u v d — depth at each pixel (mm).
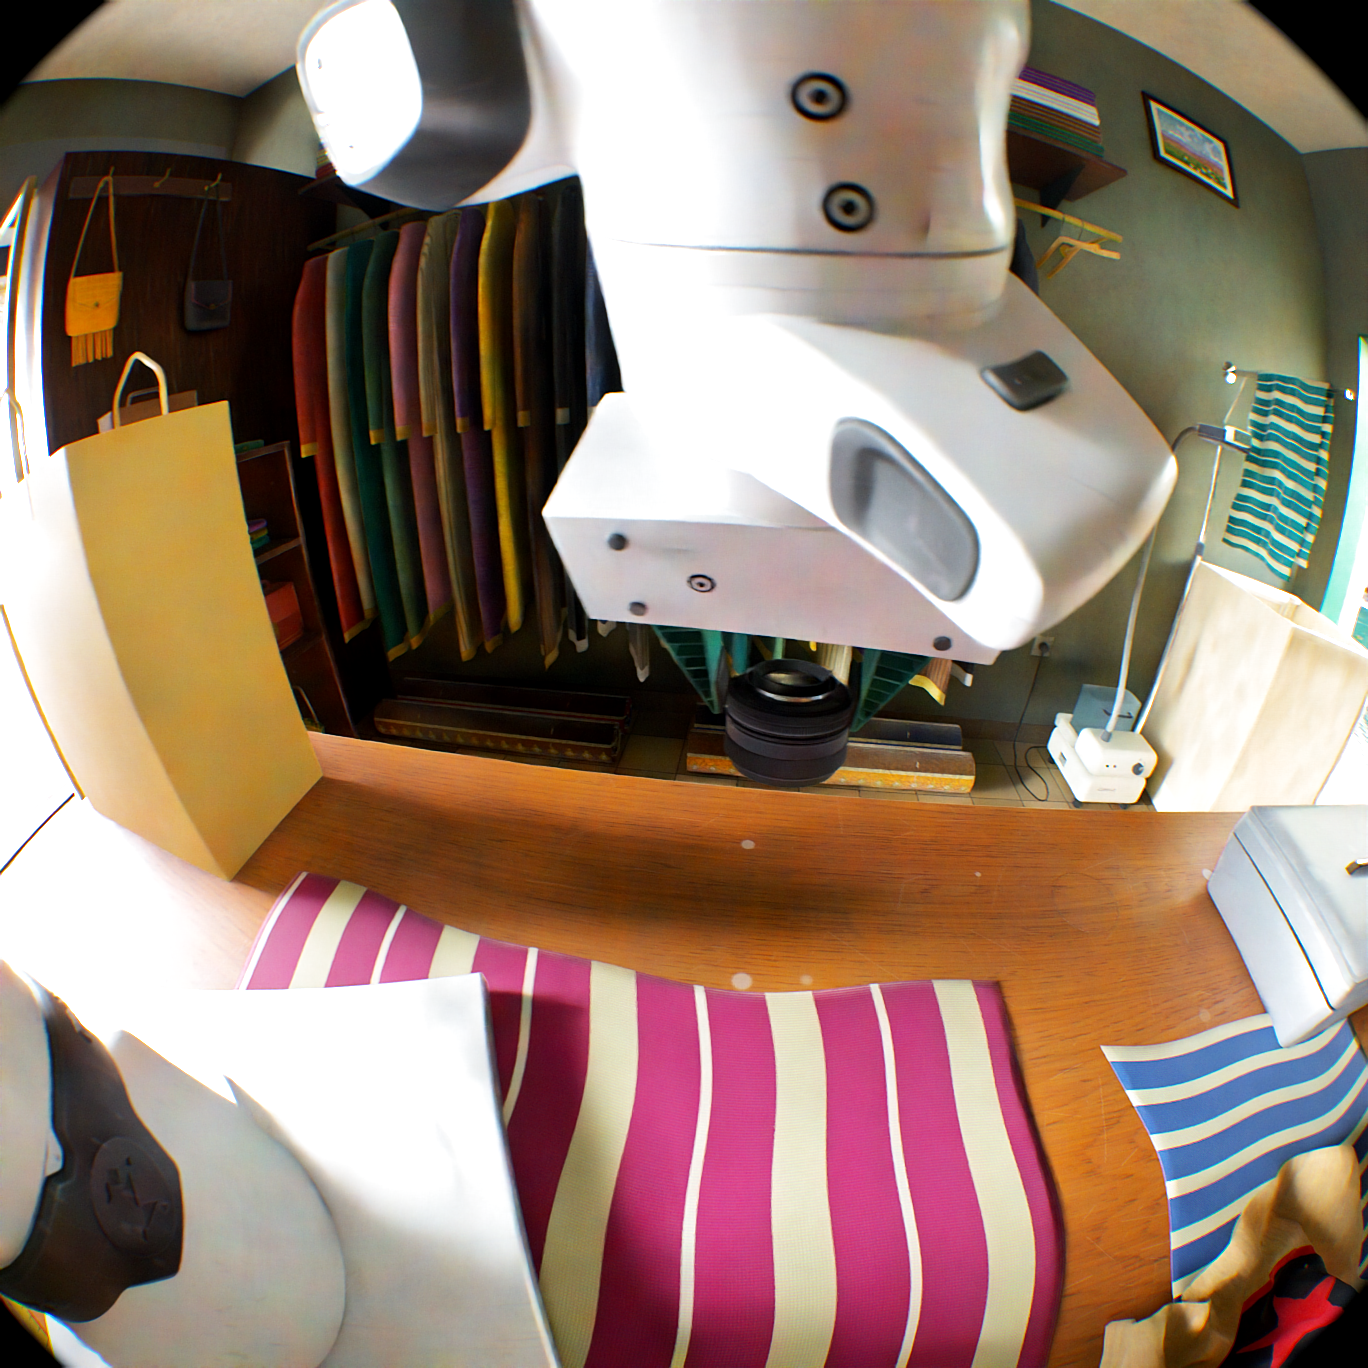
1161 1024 200
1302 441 759
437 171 73
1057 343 75
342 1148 156
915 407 68
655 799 391
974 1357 82
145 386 816
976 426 67
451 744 1934
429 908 299
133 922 242
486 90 50
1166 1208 108
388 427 1241
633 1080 217
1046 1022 222
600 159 64
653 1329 115
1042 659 1761
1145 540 1450
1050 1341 75
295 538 1291
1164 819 344
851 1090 208
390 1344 84
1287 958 168
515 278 962
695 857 343
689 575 157
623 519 142
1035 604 66
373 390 1135
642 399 108
